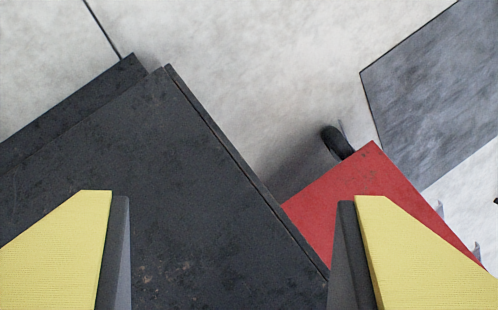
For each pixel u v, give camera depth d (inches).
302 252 74.66
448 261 4.16
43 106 86.32
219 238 76.75
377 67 112.10
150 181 80.43
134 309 75.74
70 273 3.96
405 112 123.43
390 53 111.51
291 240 75.30
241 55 96.85
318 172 122.47
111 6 82.25
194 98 83.11
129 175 81.14
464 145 140.19
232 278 75.02
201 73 95.37
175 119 82.52
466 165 146.15
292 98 107.34
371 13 104.15
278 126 109.80
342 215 4.53
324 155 120.25
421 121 127.57
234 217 77.26
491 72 128.70
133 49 87.53
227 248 76.22
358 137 121.77
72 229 4.27
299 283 73.62
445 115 130.16
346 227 4.45
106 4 81.77
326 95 110.75
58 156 83.56
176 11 87.11
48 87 84.97
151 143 82.02
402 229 4.38
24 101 84.56
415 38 112.20
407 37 111.40
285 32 98.16
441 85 123.63
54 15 79.44
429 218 104.59
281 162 115.75
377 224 4.41
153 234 78.23
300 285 73.53
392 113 121.75
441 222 104.09
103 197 4.53
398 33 109.88
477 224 166.21
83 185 81.73
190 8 87.85
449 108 129.36
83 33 82.68
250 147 109.68
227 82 98.73
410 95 121.03
